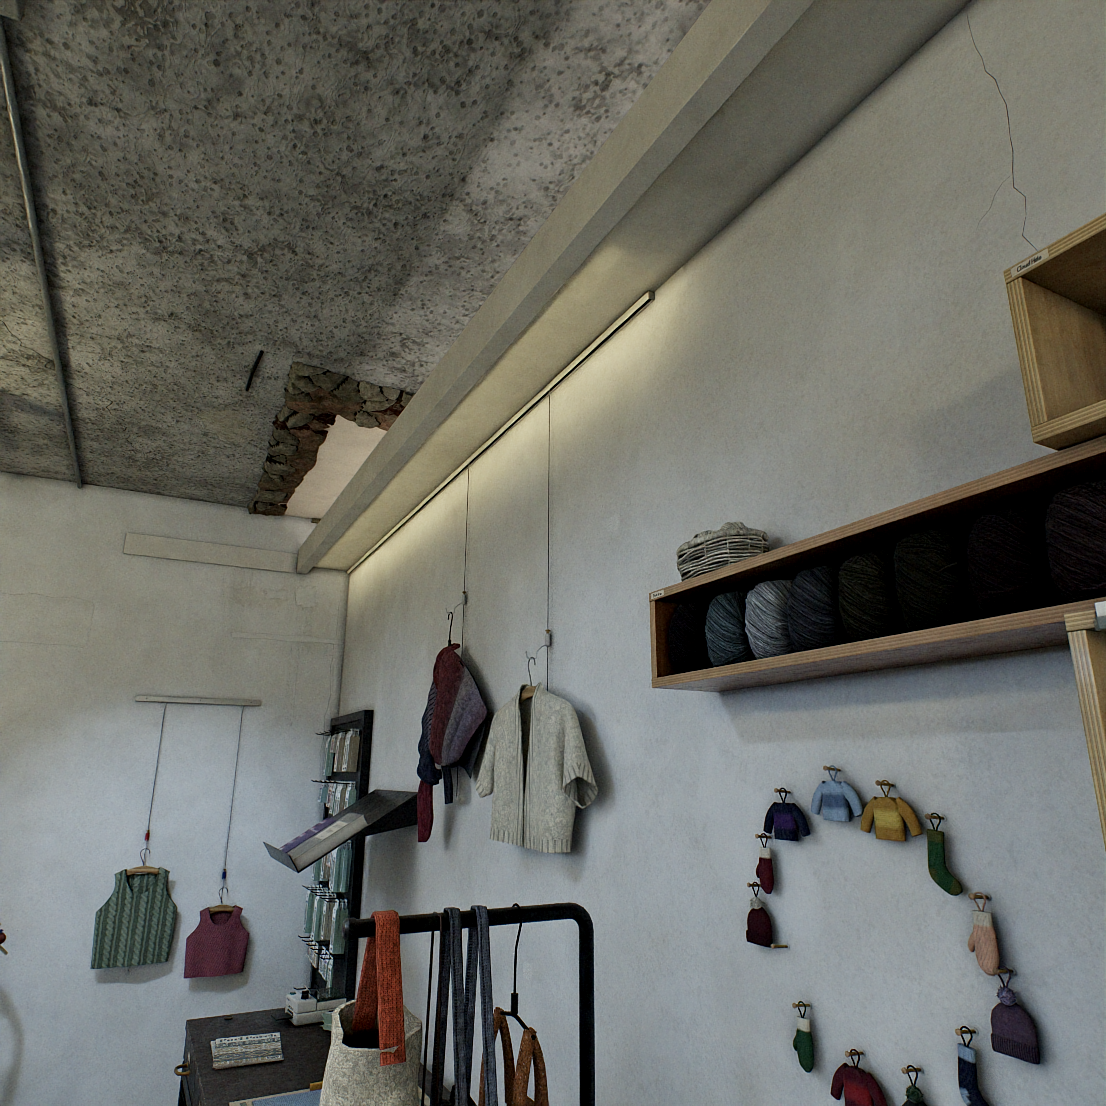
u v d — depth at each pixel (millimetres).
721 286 1719
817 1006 1240
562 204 1780
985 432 1110
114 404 3254
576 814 1977
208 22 1597
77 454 3767
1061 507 857
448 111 1809
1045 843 966
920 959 1094
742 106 1423
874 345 1312
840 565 1256
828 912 1244
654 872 1660
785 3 1181
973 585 954
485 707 2496
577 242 1713
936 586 989
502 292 2058
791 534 1428
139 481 4113
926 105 1280
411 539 3620
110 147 1917
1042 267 864
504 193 2064
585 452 2190
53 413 3338
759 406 1553
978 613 986
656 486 1846
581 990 1354
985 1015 1004
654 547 1820
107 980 3692
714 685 1433
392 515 3683
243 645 4328
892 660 1114
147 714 4031
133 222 2178
